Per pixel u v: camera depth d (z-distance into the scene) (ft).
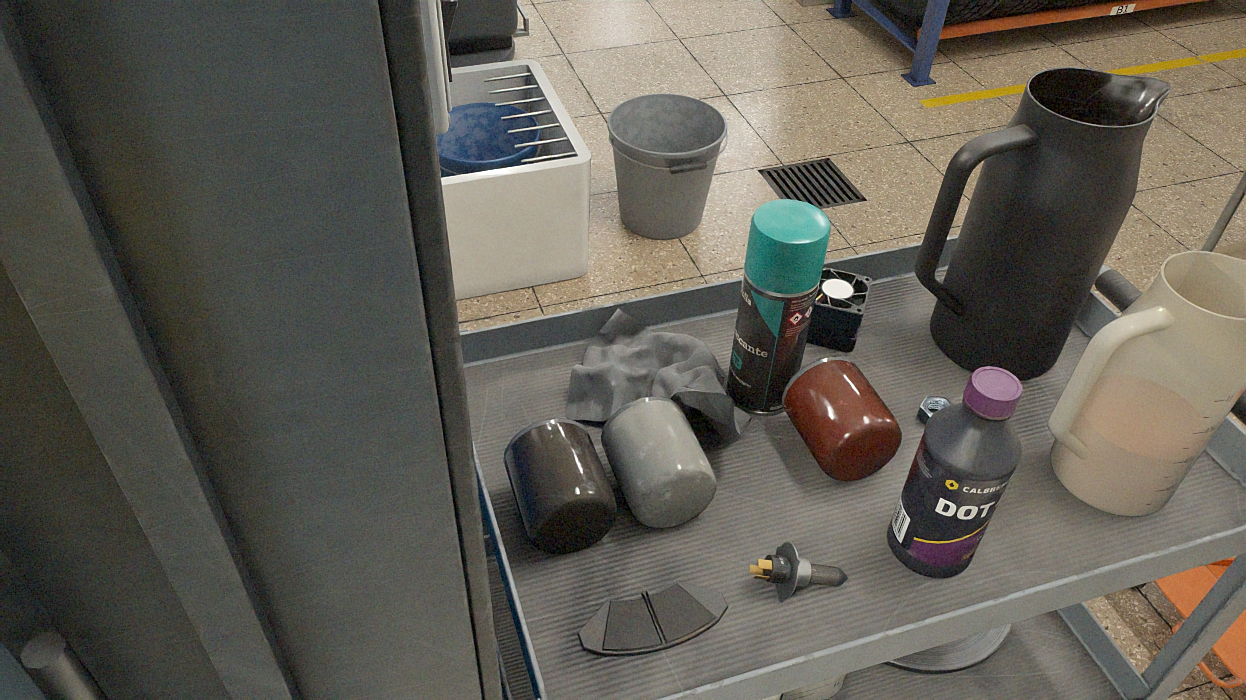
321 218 0.897
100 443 0.935
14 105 0.705
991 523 2.621
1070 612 3.587
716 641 2.345
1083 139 2.484
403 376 1.061
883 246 7.801
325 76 0.808
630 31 10.623
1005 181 2.661
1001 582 2.484
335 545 1.218
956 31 9.874
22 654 1.162
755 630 2.369
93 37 0.733
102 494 1.041
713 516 2.621
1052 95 2.737
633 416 2.572
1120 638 5.239
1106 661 3.452
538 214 6.891
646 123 7.901
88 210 0.797
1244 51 10.465
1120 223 2.672
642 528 2.588
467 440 1.223
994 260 2.784
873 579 2.483
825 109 9.425
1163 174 8.653
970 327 2.959
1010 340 2.909
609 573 2.482
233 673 1.254
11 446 0.962
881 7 11.186
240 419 1.030
